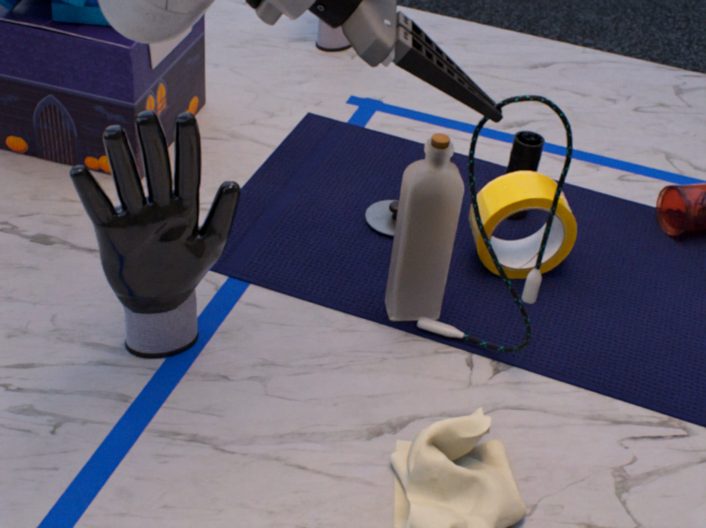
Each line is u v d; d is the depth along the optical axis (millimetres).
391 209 1050
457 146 1213
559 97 1343
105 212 764
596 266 1036
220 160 1138
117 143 728
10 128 1090
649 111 1334
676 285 1023
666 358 930
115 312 914
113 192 1068
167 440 797
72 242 992
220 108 1235
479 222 811
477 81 1359
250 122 1214
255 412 830
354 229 1050
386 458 803
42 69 1028
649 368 916
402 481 775
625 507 785
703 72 3119
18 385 830
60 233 1002
